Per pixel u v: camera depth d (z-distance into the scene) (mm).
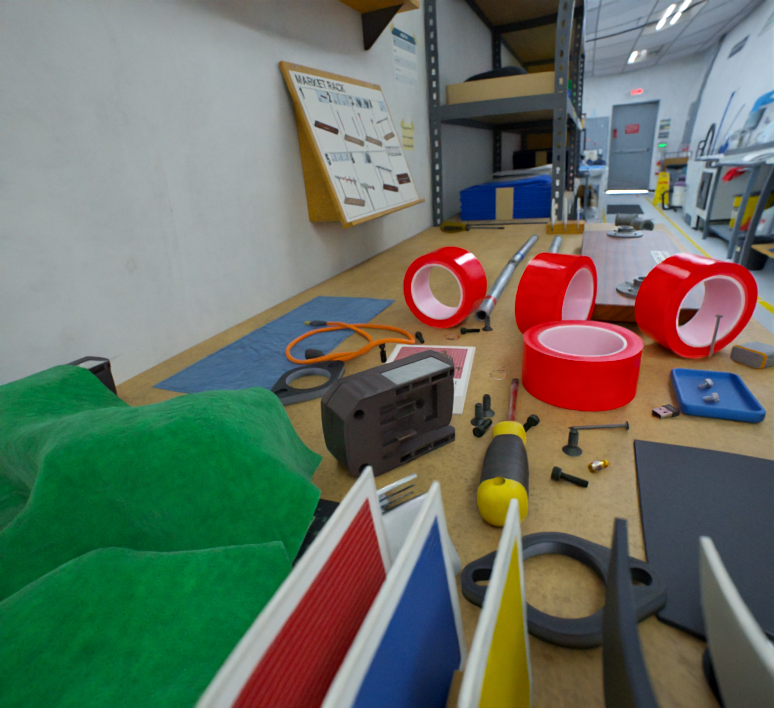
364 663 117
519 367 509
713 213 5174
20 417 337
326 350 603
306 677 142
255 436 301
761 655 113
